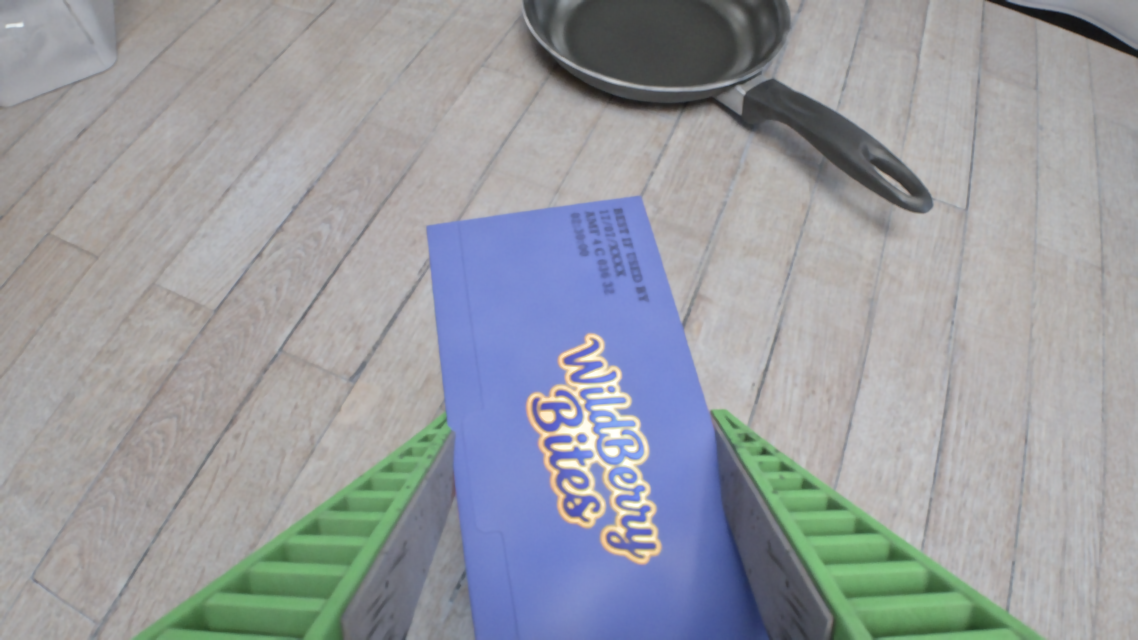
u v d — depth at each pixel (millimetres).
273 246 416
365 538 99
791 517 105
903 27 550
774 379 381
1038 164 476
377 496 114
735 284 412
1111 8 556
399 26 525
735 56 512
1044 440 366
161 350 377
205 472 343
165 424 355
